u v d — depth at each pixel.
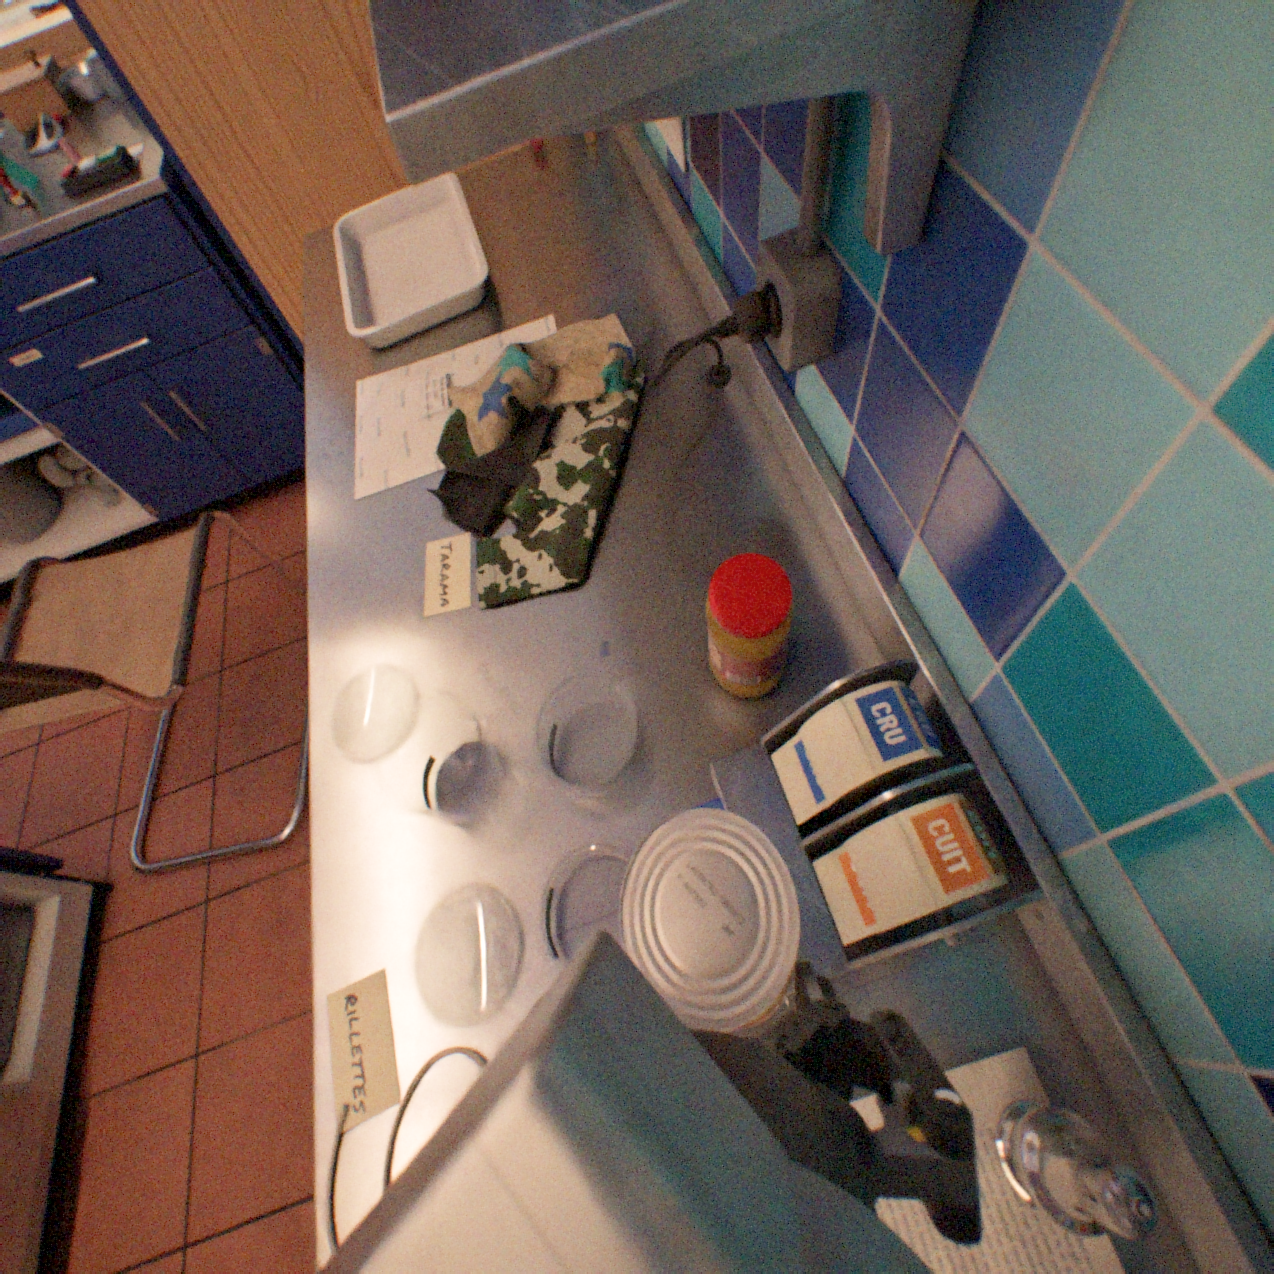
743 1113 0.079
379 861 0.563
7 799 1.770
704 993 0.240
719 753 0.551
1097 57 0.239
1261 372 0.215
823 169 0.437
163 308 1.525
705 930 0.249
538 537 0.685
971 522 0.405
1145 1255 0.373
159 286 1.495
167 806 1.666
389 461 0.776
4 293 1.406
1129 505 0.283
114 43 1.189
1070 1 0.242
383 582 0.705
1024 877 0.431
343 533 0.749
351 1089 0.486
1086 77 0.245
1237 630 0.250
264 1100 1.313
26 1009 1.347
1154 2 0.214
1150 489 0.270
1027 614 0.376
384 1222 0.064
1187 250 0.227
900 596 0.521
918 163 0.329
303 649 1.814
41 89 1.535
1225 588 0.250
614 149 1.016
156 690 1.289
